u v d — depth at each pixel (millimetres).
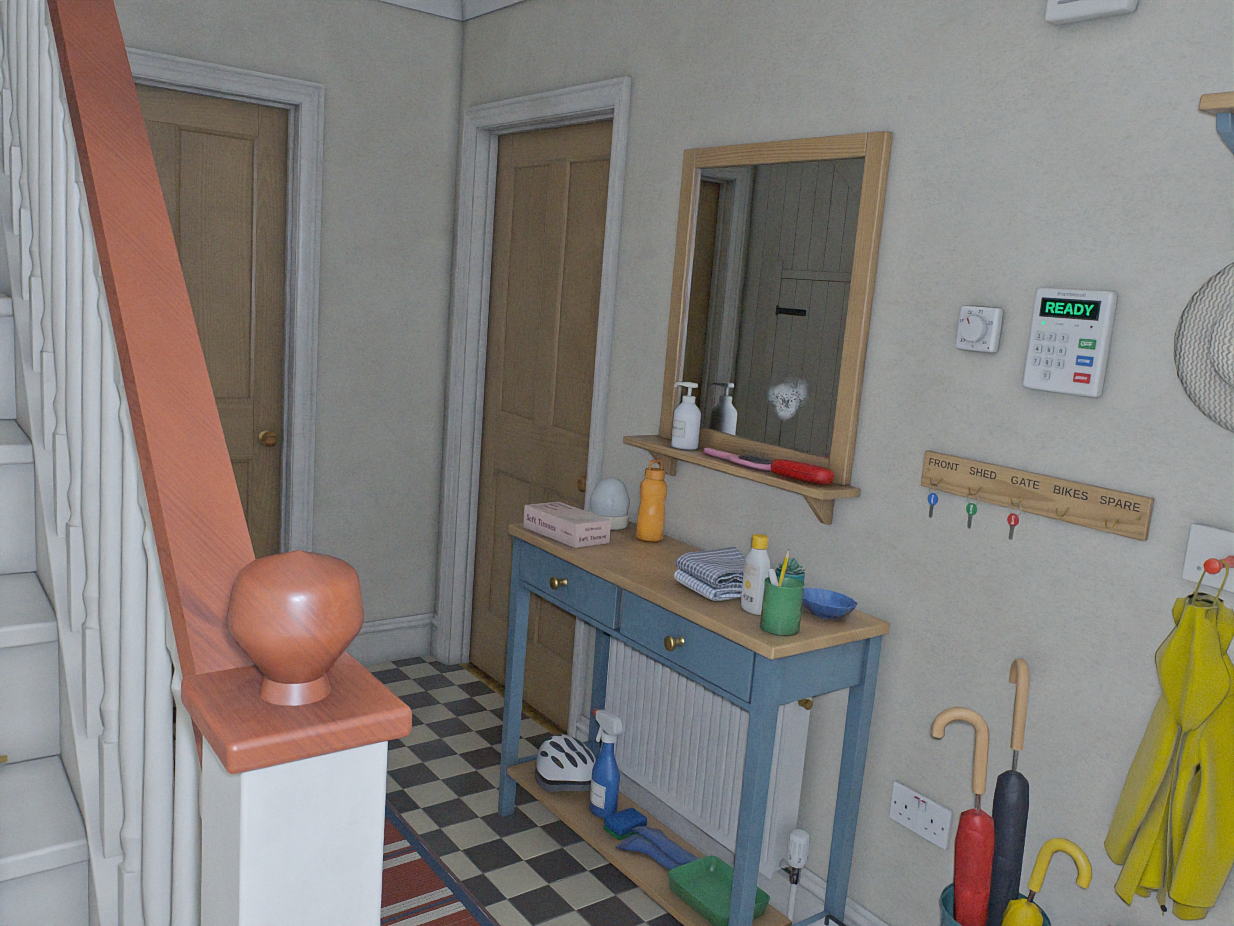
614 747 2792
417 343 3683
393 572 3798
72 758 1285
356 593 613
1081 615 1803
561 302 3289
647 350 2785
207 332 3326
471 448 3729
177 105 3138
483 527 3755
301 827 598
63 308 1310
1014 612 1910
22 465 1476
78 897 1210
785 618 1966
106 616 1103
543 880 2521
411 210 3575
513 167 3488
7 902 1163
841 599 2159
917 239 2053
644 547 2560
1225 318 1478
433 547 3881
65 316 1312
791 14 2307
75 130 1006
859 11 2150
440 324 3724
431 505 3842
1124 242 1715
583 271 3181
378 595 3778
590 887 2508
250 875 584
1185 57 1624
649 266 2763
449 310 3731
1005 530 1918
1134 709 1732
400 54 3447
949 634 2028
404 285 3611
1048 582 1851
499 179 3560
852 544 2222
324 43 3289
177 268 934
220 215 3283
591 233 3138
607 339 2910
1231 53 1570
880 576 2163
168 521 770
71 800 1262
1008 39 1873
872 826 2208
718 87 2513
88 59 1056
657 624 2197
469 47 3531
